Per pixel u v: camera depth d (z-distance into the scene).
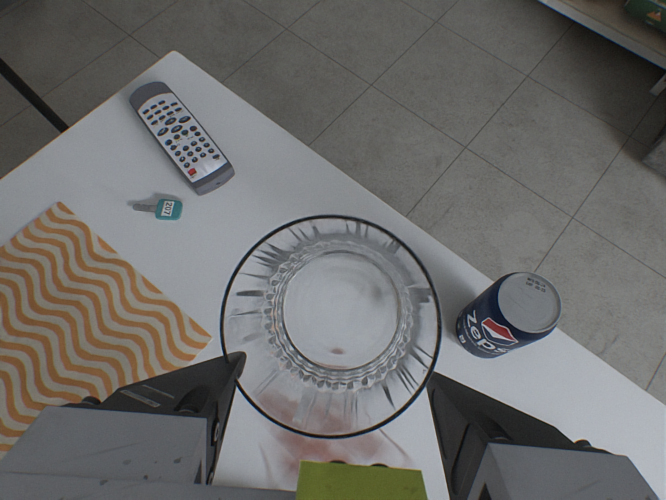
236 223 0.506
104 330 0.455
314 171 0.534
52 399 0.429
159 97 0.542
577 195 1.389
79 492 0.095
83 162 0.529
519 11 1.681
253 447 0.419
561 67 1.583
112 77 1.508
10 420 0.421
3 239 0.490
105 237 0.494
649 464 0.424
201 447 0.117
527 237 1.329
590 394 0.447
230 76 1.525
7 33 1.564
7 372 0.437
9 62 1.517
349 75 1.542
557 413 0.439
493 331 0.373
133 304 0.466
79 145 0.538
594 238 1.334
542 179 1.407
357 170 1.400
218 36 1.591
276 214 0.511
